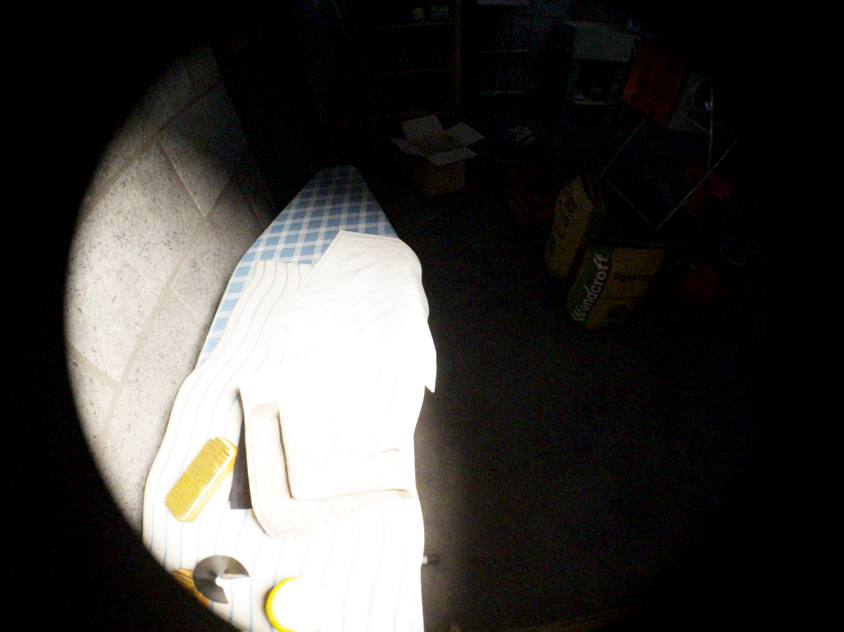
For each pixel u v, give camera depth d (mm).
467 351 1518
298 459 346
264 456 367
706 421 1239
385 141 2691
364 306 582
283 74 1319
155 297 567
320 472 340
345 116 1996
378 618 310
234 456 407
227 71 861
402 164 2649
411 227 2118
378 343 528
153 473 407
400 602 320
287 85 1365
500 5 2560
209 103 742
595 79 2839
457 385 1414
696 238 1932
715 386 1331
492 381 1418
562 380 1404
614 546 1002
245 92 980
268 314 583
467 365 1473
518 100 3276
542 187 2299
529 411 1327
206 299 726
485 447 1248
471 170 2537
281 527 348
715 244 1555
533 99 3271
